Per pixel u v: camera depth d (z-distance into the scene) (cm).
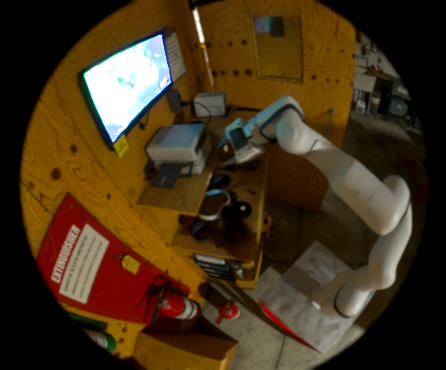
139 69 50.7
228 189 112.7
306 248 169.9
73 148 41.4
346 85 91.1
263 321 133.8
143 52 49.4
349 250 157.3
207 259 98.2
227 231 93.7
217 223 99.6
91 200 49.4
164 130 73.7
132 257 66.6
